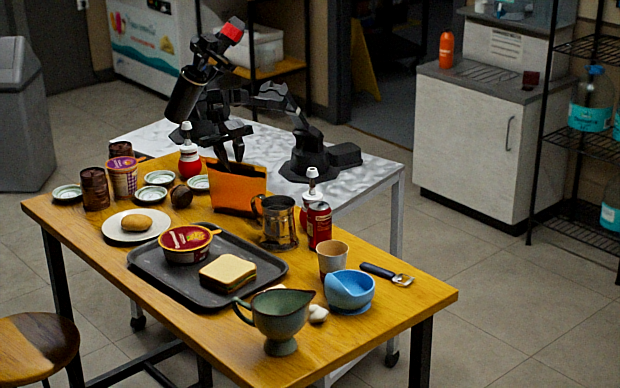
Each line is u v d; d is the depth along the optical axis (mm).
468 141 4182
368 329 1928
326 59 5486
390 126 5565
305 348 1870
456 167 4299
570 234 4231
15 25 5904
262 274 2143
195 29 5681
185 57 5705
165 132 3270
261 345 1883
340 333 1917
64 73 6270
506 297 3742
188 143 2625
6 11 5953
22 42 4552
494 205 4179
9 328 2473
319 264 2081
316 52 5542
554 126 4086
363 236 4261
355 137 5412
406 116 5719
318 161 2847
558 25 3959
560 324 3552
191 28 5658
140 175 2699
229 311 2005
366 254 2226
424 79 4282
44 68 6155
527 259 4026
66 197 2550
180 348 3069
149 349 3463
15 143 4648
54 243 2574
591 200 4246
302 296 1848
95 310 3725
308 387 3226
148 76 6082
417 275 2129
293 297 1868
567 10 4003
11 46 4542
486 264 3994
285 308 1885
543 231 4265
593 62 3969
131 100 6124
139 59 6106
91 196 2461
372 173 2895
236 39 2634
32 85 4678
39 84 4786
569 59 4086
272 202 2281
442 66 4250
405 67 6658
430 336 2144
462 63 4324
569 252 4075
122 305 3755
